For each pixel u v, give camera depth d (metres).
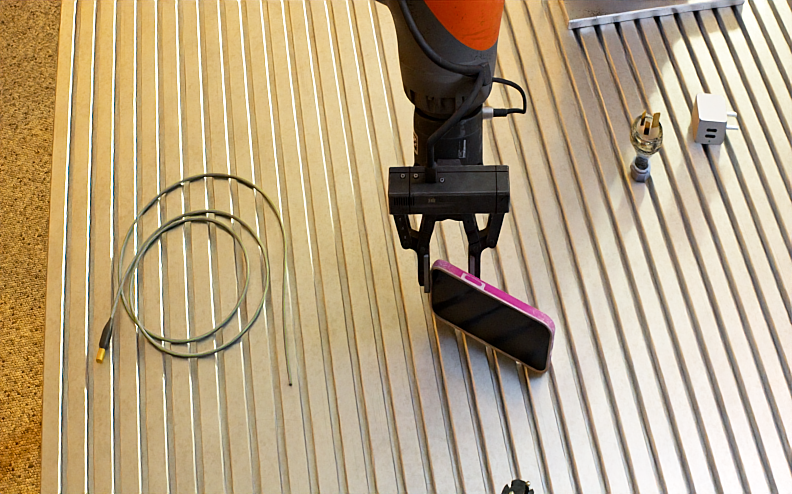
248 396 1.175
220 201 1.302
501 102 1.377
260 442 1.132
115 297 1.246
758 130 1.347
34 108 2.395
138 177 1.341
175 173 1.326
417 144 1.095
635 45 1.429
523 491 1.009
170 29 1.461
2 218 2.230
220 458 1.122
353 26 1.473
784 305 1.222
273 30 1.454
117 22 1.490
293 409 1.152
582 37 1.437
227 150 1.345
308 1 1.501
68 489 1.104
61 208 1.302
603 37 1.438
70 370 1.180
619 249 1.268
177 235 1.276
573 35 1.439
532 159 1.327
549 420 1.139
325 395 1.160
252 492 1.102
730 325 1.195
